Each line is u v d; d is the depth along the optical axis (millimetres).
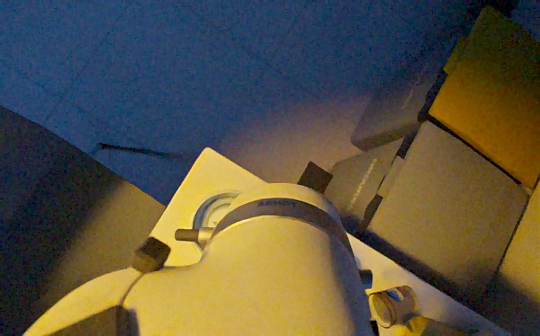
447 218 742
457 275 744
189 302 98
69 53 1073
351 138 1266
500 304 767
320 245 127
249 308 93
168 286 106
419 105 860
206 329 88
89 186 668
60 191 657
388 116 1024
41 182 649
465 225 752
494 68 782
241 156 1193
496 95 780
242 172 448
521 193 801
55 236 652
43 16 1058
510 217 792
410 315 501
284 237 125
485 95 773
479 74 776
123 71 1109
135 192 685
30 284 640
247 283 102
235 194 424
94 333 89
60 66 1066
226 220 155
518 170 792
